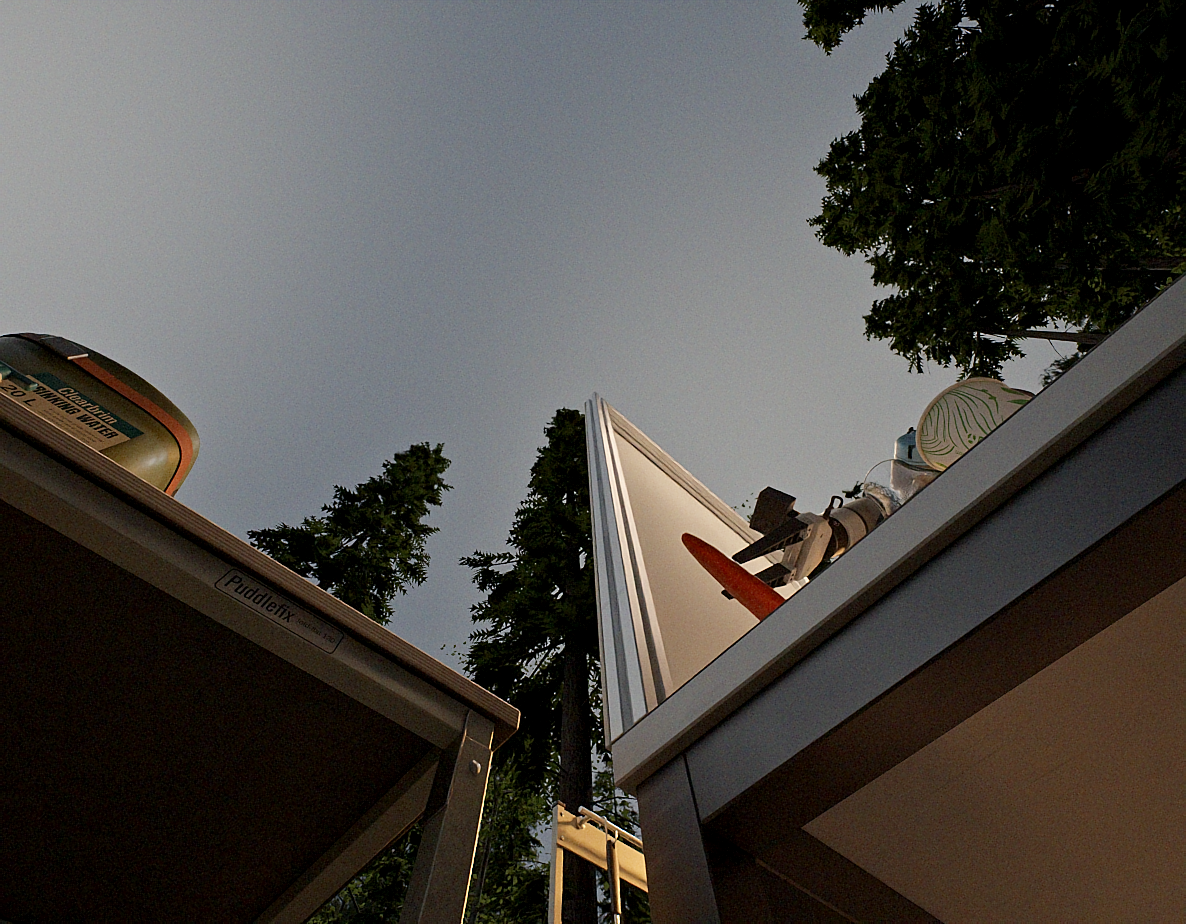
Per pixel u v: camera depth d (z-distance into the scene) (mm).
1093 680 293
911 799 329
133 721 357
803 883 292
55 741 364
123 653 335
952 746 312
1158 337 231
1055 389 255
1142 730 308
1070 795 328
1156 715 303
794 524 610
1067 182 9216
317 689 347
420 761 367
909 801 330
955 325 13649
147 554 281
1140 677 292
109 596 318
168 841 404
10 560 308
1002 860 352
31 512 271
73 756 369
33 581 314
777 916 297
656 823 290
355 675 314
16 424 279
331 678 314
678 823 279
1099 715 303
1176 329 226
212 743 365
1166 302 238
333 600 336
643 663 391
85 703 351
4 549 305
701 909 238
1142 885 363
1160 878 360
